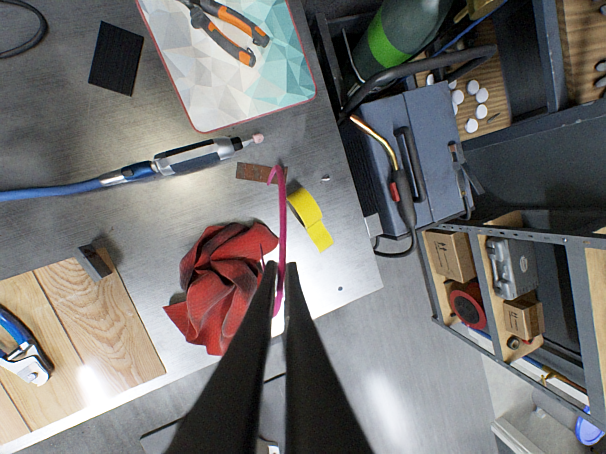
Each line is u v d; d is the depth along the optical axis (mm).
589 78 507
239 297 379
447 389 1762
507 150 1095
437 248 1399
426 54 866
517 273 1058
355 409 1592
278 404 565
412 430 1721
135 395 428
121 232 400
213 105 414
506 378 1894
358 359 1563
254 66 424
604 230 738
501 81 958
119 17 373
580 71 499
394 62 555
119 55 374
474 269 1315
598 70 503
